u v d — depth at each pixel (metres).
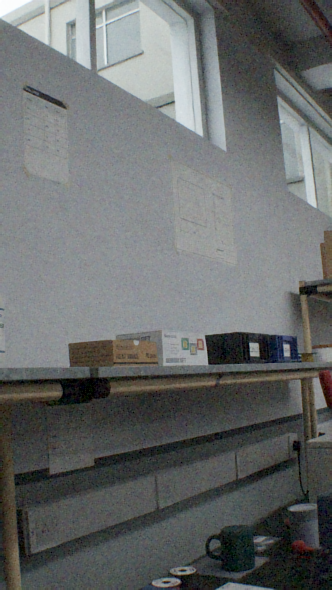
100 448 1.423
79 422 1.370
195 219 1.954
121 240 1.599
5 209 1.258
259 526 1.957
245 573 1.464
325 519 1.394
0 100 1.278
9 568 1.057
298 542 0.984
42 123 1.385
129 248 1.625
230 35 2.416
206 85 2.294
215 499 1.849
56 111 1.432
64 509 1.244
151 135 1.791
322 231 3.107
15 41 1.336
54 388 0.896
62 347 1.357
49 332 1.328
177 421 1.721
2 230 1.244
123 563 1.436
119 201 1.612
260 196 2.448
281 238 2.589
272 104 2.722
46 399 0.887
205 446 1.836
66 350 1.367
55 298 1.358
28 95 1.354
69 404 1.349
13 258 1.262
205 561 1.592
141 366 1.062
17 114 1.319
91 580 1.332
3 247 1.242
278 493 2.256
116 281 1.559
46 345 1.315
